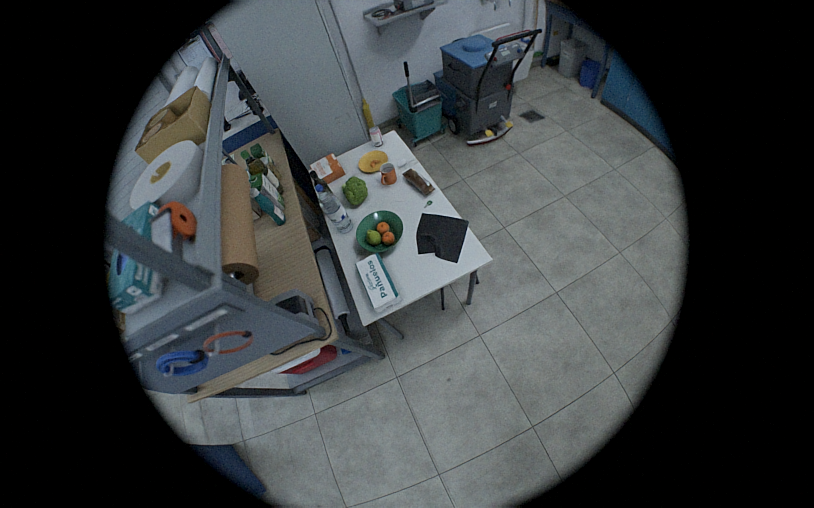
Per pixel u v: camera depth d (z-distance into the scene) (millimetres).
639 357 1316
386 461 1359
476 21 2260
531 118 2560
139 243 329
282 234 1175
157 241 439
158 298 469
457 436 1358
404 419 1459
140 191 599
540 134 2349
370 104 2574
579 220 1844
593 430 1200
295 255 1099
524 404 1366
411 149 2590
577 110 2422
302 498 1307
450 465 1289
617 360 1349
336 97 1394
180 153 636
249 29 968
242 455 1491
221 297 487
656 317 1392
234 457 1425
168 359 495
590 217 1836
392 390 1555
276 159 1481
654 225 1682
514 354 1512
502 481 1189
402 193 1356
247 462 1462
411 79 2527
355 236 1281
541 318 1578
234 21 911
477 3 2112
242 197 889
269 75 1163
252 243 804
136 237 327
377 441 1424
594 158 2090
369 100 2535
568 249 1757
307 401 1613
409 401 1506
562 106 2490
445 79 2263
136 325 450
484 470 1240
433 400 1481
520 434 1294
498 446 1288
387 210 1321
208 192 565
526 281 1715
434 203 1281
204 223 502
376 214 1241
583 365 1389
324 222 2119
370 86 2424
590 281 1616
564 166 2112
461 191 2200
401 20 2038
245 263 727
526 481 1157
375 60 2242
